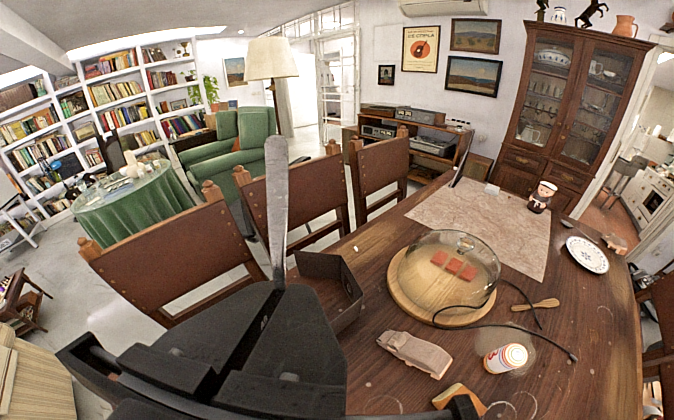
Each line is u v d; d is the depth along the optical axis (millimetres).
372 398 258
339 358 65
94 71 1453
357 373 298
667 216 694
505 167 1484
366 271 492
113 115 2005
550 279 416
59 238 1593
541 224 606
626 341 207
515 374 250
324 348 70
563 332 290
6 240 1061
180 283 457
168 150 2895
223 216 485
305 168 630
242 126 1520
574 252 474
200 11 1454
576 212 1378
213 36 2587
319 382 53
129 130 2467
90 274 1221
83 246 280
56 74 1053
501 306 380
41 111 1255
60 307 887
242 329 77
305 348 69
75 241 1565
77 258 1355
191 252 457
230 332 74
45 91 1104
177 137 2001
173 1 1031
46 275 1104
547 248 508
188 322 76
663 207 999
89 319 887
